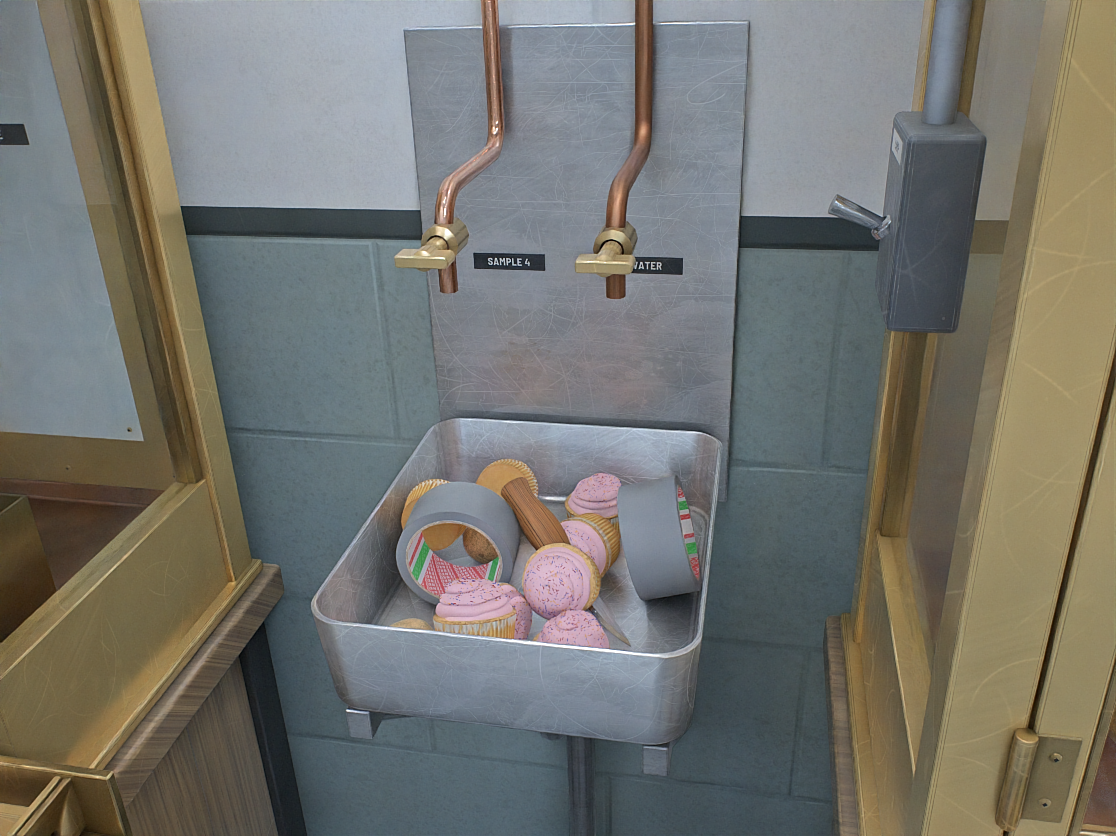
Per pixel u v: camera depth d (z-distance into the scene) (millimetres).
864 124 844
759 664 1115
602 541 867
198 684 907
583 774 1141
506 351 992
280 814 1159
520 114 886
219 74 937
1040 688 476
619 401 992
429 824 1341
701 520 979
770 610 1081
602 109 870
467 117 897
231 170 978
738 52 828
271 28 908
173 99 957
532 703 718
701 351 951
